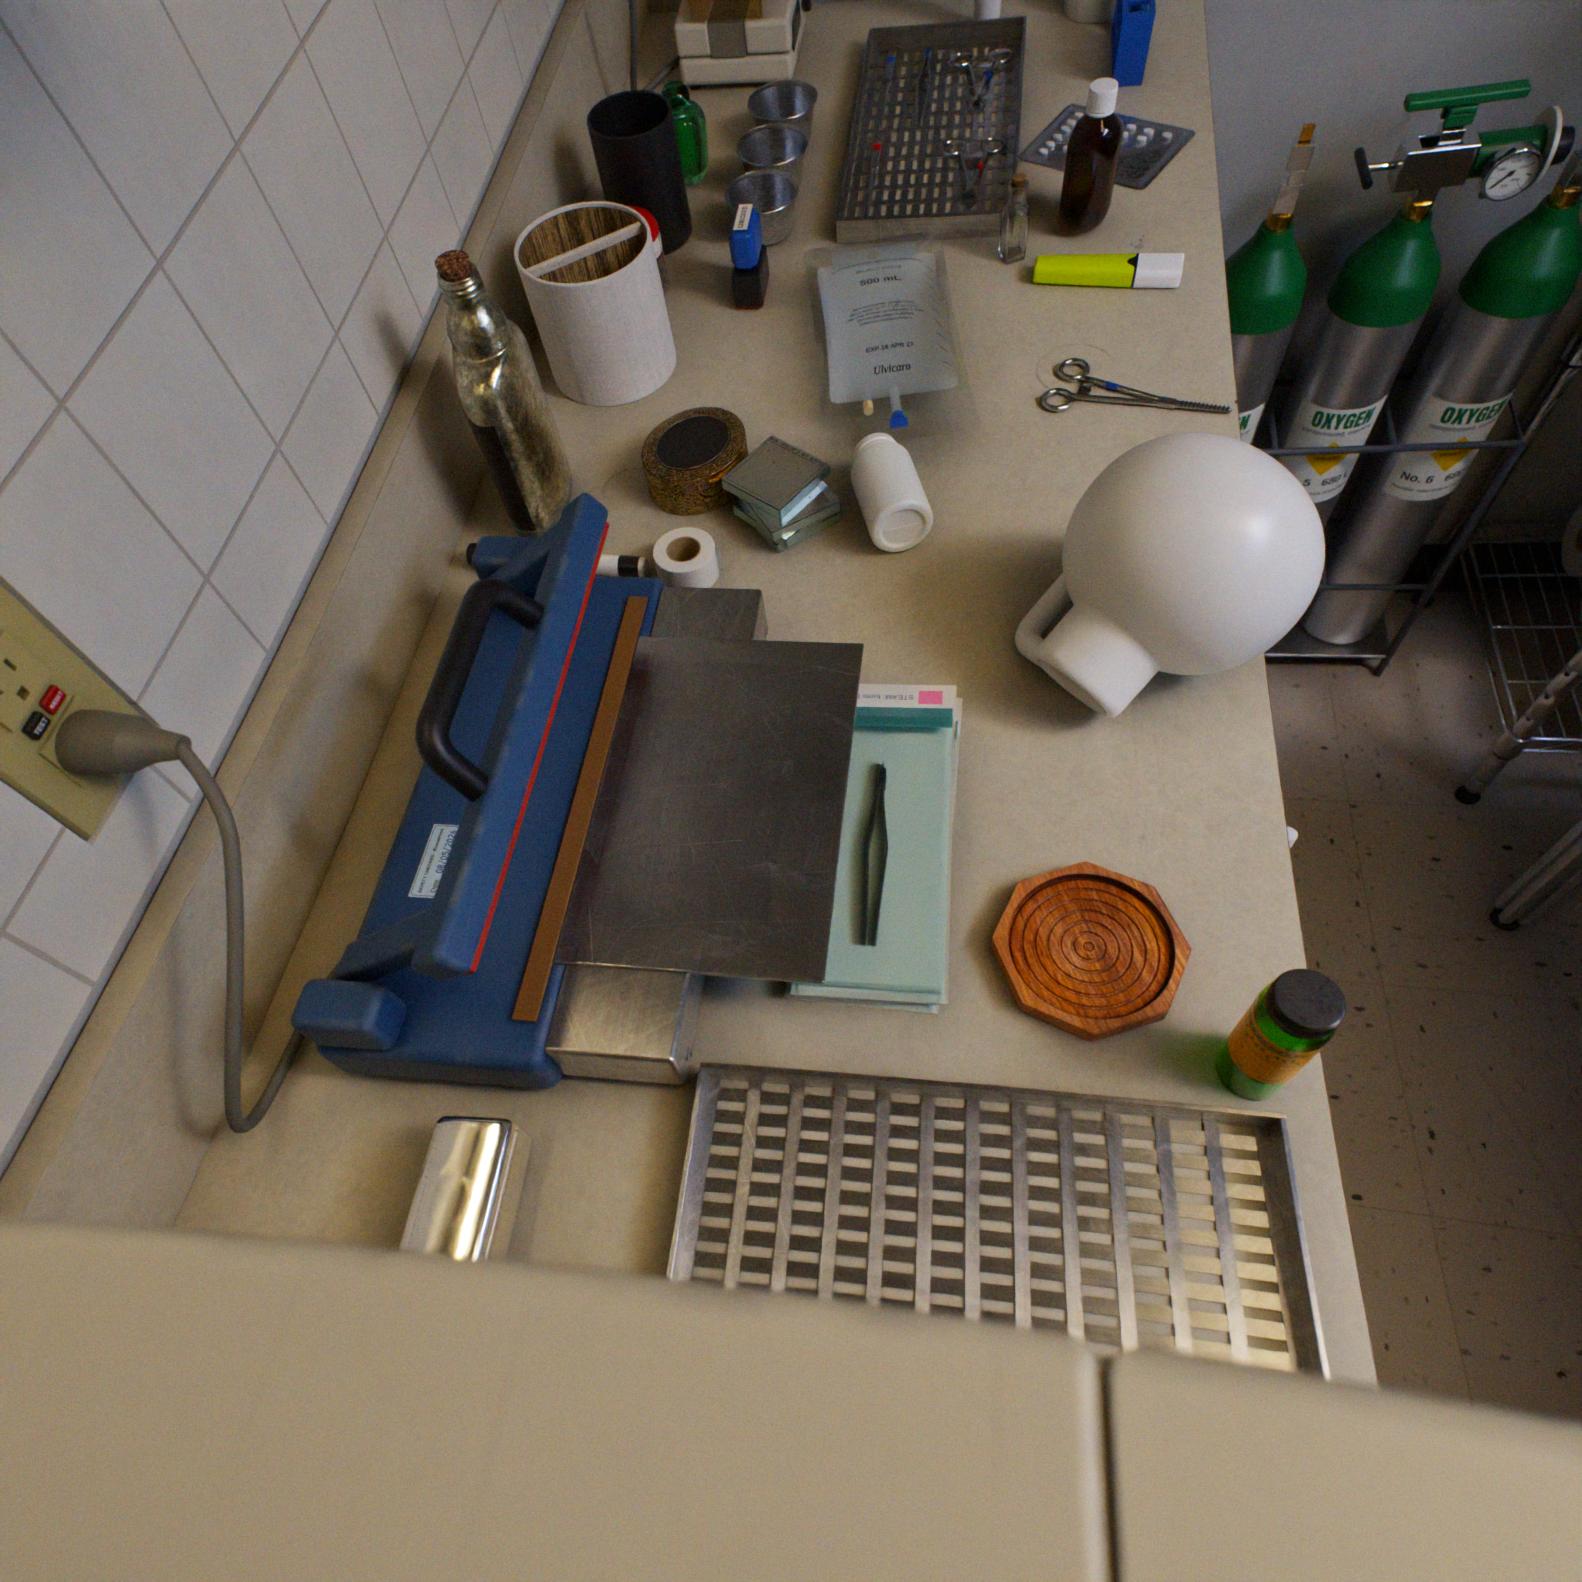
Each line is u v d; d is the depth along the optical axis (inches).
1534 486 66.32
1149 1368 5.75
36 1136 20.22
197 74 23.27
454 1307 6.23
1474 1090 56.39
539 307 34.02
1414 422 56.73
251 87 24.87
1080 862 24.75
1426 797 65.45
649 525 33.07
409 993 23.14
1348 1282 20.29
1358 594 65.71
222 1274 6.47
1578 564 64.12
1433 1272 52.29
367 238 29.31
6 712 19.08
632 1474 5.71
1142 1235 20.93
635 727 26.29
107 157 21.04
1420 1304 51.65
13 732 19.31
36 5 19.64
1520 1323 51.00
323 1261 6.47
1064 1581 5.32
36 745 19.76
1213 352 34.39
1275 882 24.60
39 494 19.65
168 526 22.56
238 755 24.58
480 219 35.43
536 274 33.79
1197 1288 20.39
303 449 26.78
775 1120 22.77
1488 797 65.06
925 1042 23.39
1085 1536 5.40
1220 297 35.72
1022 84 43.75
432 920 20.26
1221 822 25.55
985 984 23.96
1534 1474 5.39
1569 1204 53.36
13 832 19.42
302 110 26.61
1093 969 23.53
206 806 23.89
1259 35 48.86
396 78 30.62
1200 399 33.35
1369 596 65.70
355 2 28.71
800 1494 5.59
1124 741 27.05
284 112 25.96
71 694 20.42
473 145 35.08
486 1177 21.26
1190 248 37.23
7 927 19.43
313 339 27.09
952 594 30.29
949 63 45.19
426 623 31.67
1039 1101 22.14
